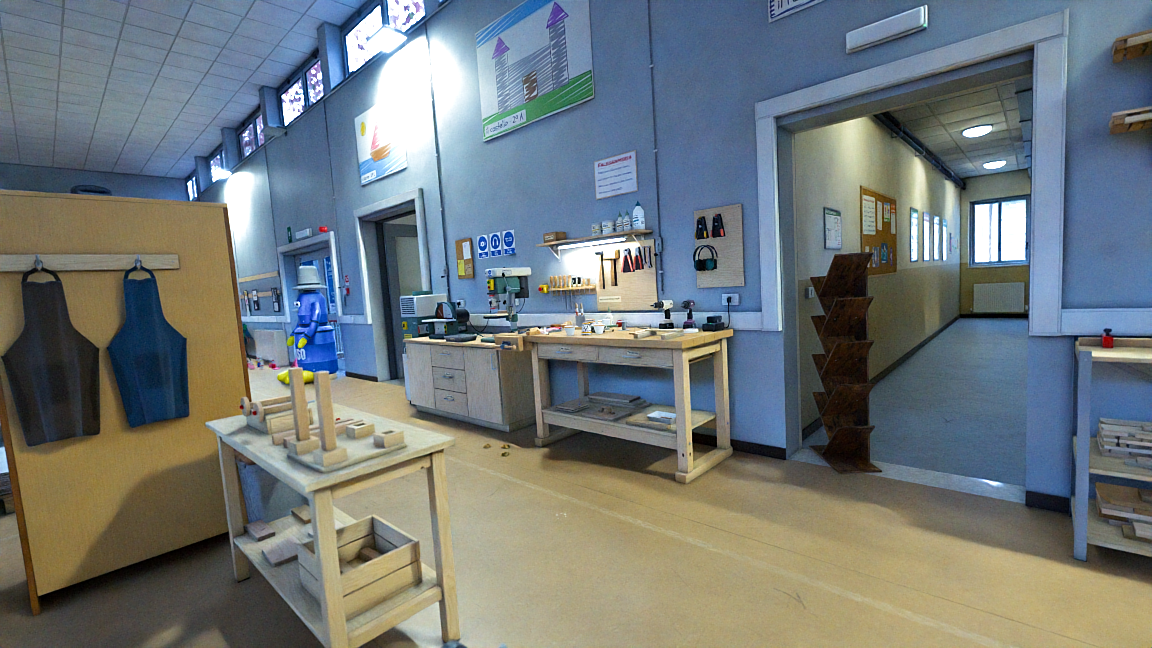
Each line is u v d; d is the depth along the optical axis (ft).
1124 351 6.669
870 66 9.213
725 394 11.346
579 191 14.349
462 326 17.528
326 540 4.865
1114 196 7.328
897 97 9.141
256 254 35.630
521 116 15.604
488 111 16.652
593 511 9.179
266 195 32.803
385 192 22.017
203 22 23.719
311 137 26.839
